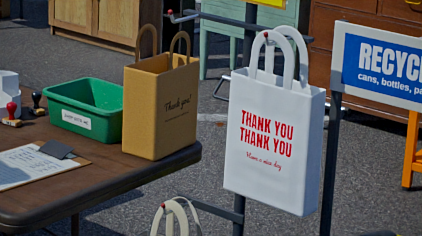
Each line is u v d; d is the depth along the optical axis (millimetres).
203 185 4843
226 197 4726
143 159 3047
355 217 4588
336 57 2628
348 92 2628
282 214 4582
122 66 6554
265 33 2488
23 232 2663
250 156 2636
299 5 5828
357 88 2610
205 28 6258
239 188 2686
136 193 4722
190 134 3160
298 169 2550
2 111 3270
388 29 5430
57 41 7024
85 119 3172
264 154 2605
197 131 5515
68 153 3011
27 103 3465
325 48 5684
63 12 7029
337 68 2633
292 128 2535
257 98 2583
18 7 7853
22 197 2757
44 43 6963
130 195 4698
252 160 2635
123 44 6806
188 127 3142
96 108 3118
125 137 3070
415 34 5343
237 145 2660
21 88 3609
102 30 6848
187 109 3117
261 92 2569
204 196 4725
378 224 4530
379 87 2571
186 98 3101
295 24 5867
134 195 4700
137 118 3030
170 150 3087
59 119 3252
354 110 5958
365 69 2584
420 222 4570
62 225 4376
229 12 6126
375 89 2579
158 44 6835
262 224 4476
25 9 7806
